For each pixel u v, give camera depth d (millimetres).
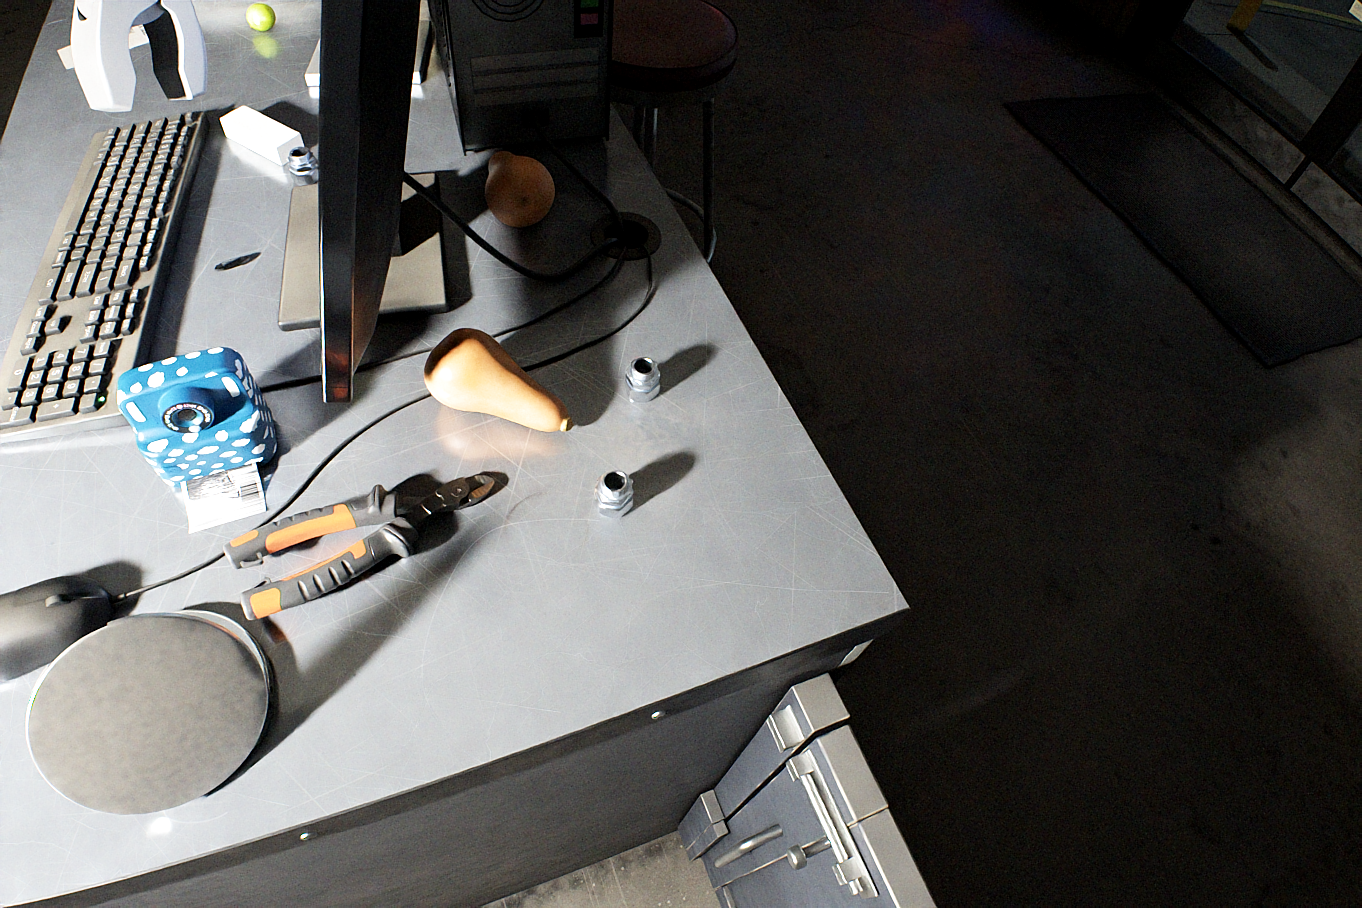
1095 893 1346
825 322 2143
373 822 498
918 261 2340
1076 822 1422
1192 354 2243
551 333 675
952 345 2142
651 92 1402
